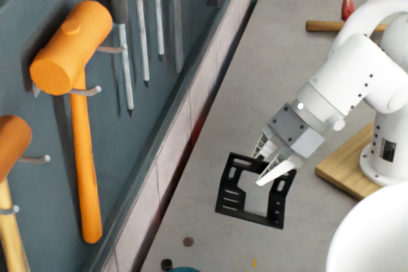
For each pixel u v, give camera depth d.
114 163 1.039
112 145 1.019
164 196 1.387
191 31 1.315
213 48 1.568
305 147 1.082
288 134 1.080
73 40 0.737
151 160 1.161
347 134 1.477
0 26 0.644
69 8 0.809
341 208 1.331
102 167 0.995
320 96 1.055
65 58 0.716
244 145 1.461
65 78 0.719
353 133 1.478
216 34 1.573
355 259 0.894
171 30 1.196
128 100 0.997
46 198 0.835
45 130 0.804
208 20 1.413
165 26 1.160
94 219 0.932
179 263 1.250
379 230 0.895
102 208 1.022
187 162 1.516
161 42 1.085
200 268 1.241
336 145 1.454
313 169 1.406
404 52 1.159
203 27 1.392
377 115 1.295
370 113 1.522
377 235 0.899
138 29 1.041
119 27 0.920
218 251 1.267
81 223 0.953
